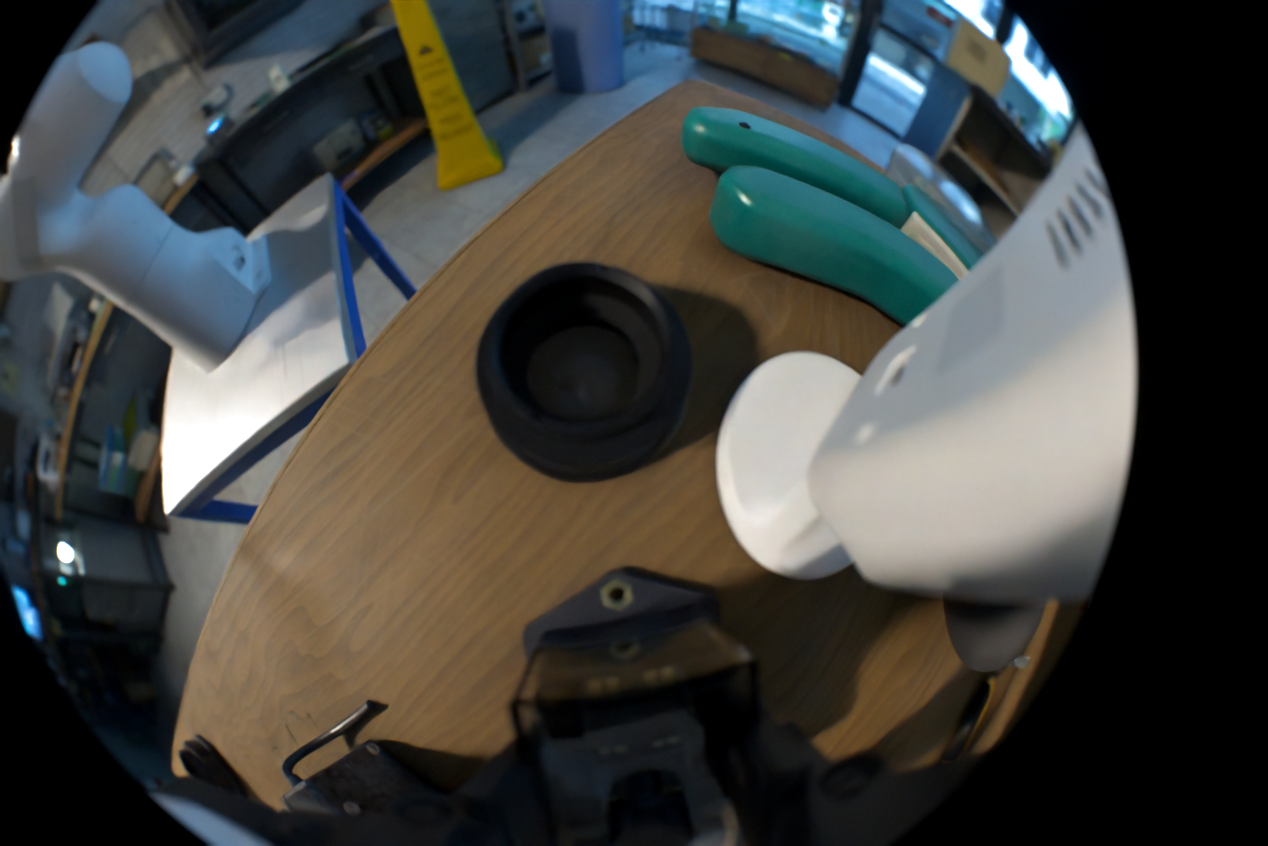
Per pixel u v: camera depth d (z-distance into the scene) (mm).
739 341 102
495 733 62
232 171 686
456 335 117
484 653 75
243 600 83
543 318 101
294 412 232
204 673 61
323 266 280
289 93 661
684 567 79
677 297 111
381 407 110
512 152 1371
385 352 119
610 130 161
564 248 126
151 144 462
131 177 451
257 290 280
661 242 122
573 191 140
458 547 89
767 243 91
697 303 110
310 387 225
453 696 69
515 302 86
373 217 1333
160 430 844
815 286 106
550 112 1517
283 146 1106
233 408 232
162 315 178
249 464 244
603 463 75
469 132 1132
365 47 765
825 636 59
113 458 593
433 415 106
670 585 75
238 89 691
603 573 82
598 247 124
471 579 85
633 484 90
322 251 291
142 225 125
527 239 131
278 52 716
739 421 87
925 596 50
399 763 52
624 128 160
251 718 54
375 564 89
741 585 73
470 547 89
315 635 78
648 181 138
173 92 403
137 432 701
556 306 96
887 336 93
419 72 841
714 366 100
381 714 65
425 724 64
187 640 591
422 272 1127
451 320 120
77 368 315
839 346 95
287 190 1284
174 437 236
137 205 113
